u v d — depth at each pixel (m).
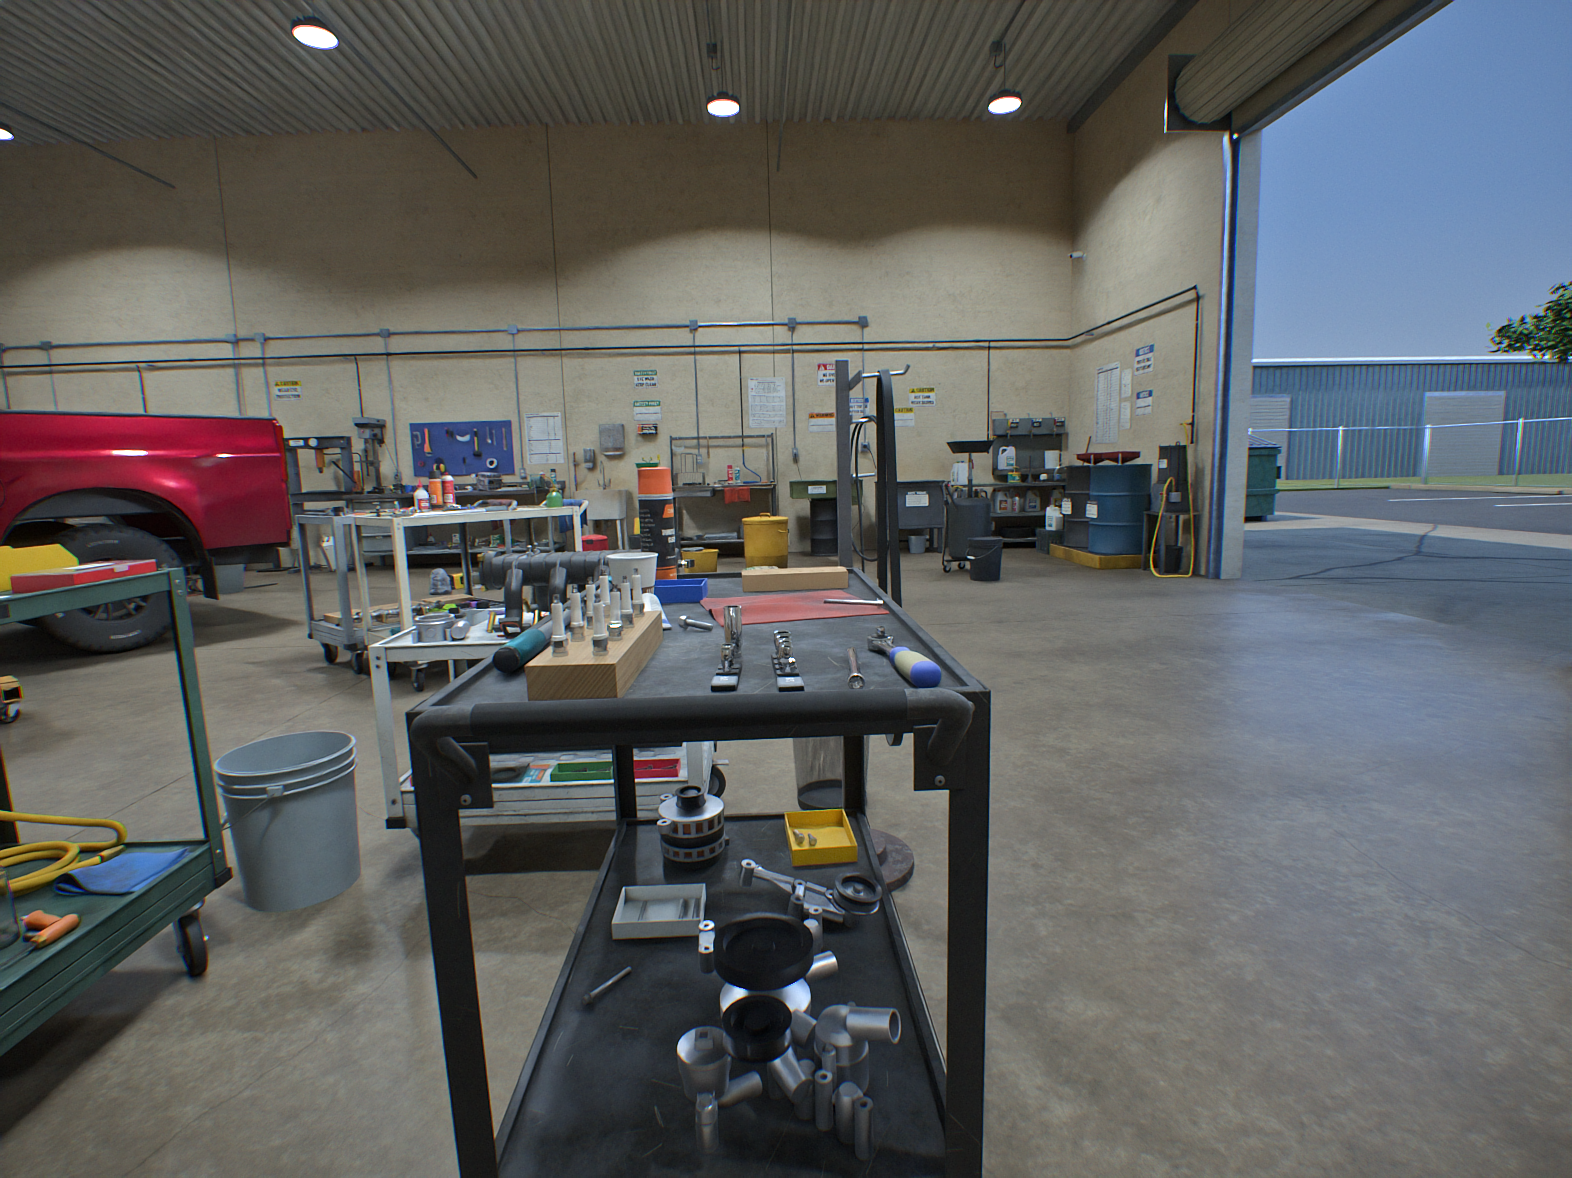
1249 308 6.298
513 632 1.968
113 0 6.268
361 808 2.439
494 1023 1.450
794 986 1.037
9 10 6.370
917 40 7.487
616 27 7.116
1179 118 6.143
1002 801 2.361
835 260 9.368
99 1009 1.500
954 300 9.489
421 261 9.192
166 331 9.196
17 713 3.444
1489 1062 1.267
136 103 8.006
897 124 9.161
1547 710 3.002
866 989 1.150
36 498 4.453
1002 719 3.126
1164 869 1.933
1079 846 2.066
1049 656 4.126
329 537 9.292
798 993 1.030
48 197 8.918
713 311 9.404
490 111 8.584
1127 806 2.297
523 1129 0.912
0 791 1.643
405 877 2.001
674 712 0.615
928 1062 0.999
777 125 9.115
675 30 7.122
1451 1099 1.197
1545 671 3.539
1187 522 7.120
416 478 9.567
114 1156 1.160
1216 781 2.453
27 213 8.935
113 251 9.038
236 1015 1.481
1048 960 1.592
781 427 9.640
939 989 1.514
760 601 1.289
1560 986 1.440
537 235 9.199
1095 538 7.638
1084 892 1.842
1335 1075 1.258
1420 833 2.062
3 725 3.385
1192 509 7.029
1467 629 4.444
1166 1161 1.115
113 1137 1.195
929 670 0.770
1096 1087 1.258
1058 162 9.291
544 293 9.300
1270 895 1.798
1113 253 8.371
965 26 7.181
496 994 1.534
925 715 0.626
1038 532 8.963
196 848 1.649
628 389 9.504
